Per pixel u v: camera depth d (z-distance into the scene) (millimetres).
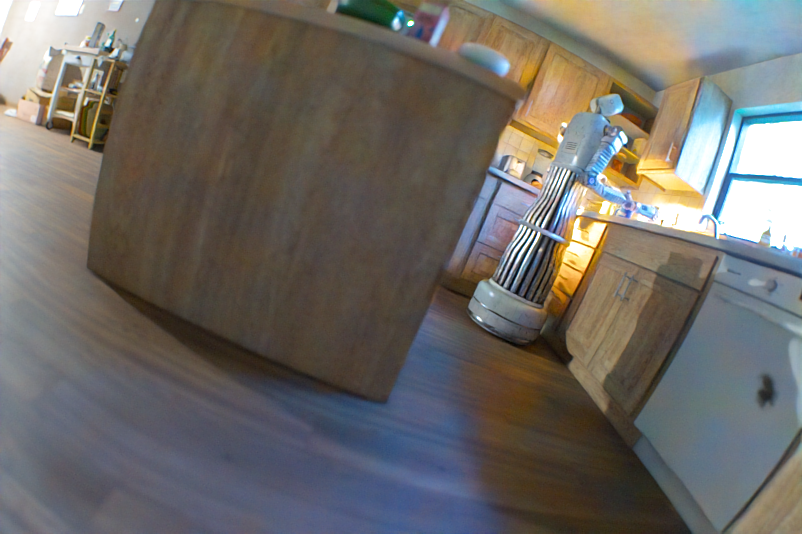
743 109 1584
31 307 597
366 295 905
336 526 552
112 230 850
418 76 763
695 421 932
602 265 1857
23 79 2414
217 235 861
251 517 495
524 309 1895
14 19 2112
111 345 676
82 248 957
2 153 1256
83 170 1678
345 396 946
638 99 2448
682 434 962
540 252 1881
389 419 928
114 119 762
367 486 675
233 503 503
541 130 2533
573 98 2440
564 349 2087
